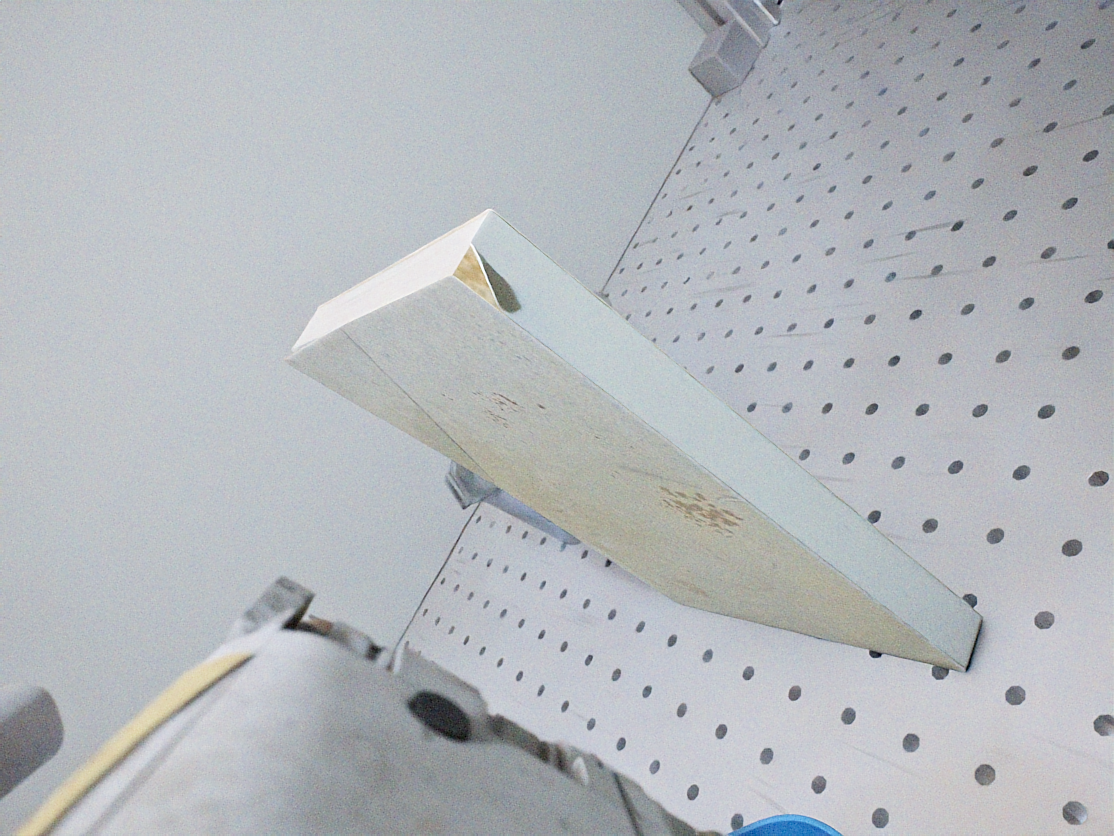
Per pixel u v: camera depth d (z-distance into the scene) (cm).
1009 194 37.7
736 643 35.3
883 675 29.2
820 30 63.3
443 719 6.8
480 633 52.2
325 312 29.2
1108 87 36.7
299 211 56.2
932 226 40.6
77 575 50.7
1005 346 33.1
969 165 41.0
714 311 52.1
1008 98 41.6
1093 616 25.0
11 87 48.4
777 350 44.7
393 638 60.2
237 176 54.3
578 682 42.0
